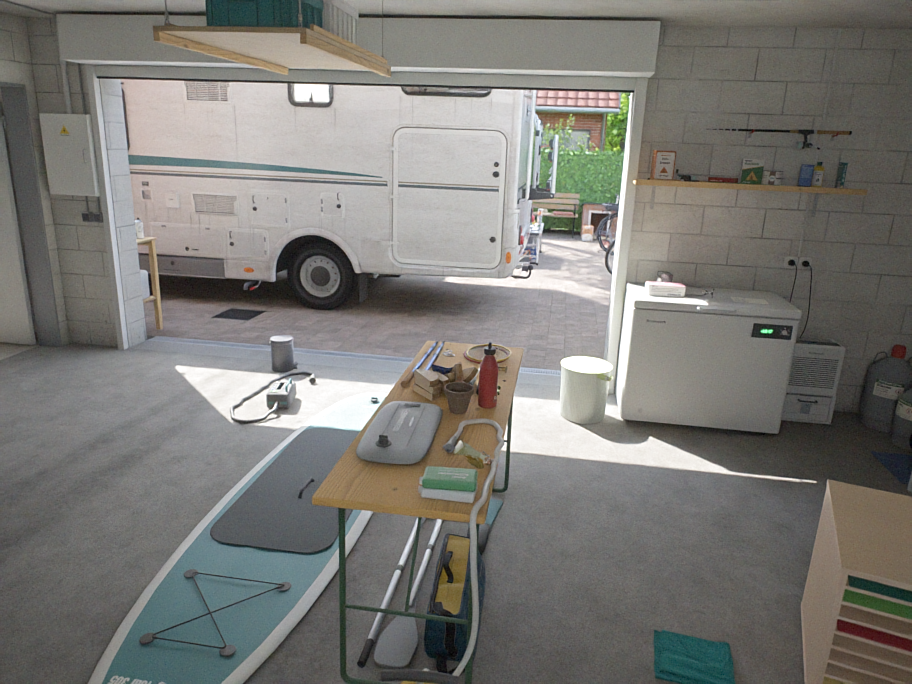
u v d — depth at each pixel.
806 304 4.547
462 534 3.050
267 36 2.301
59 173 5.050
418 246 6.440
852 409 4.693
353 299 7.450
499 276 6.375
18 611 2.458
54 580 2.634
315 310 6.917
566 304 7.604
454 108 6.036
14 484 3.329
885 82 4.111
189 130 6.485
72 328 5.522
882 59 4.080
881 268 4.409
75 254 5.328
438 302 7.464
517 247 6.371
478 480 1.997
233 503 3.171
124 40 4.486
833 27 4.057
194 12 4.379
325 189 6.433
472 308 7.252
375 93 6.110
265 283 8.090
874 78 4.115
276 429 4.069
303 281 6.908
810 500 3.471
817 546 2.440
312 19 2.578
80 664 2.226
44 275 5.286
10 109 4.943
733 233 4.495
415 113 6.103
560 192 13.628
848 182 4.298
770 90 4.223
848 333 4.556
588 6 3.726
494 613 2.544
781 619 2.572
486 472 2.048
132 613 2.438
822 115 4.216
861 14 3.661
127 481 3.399
